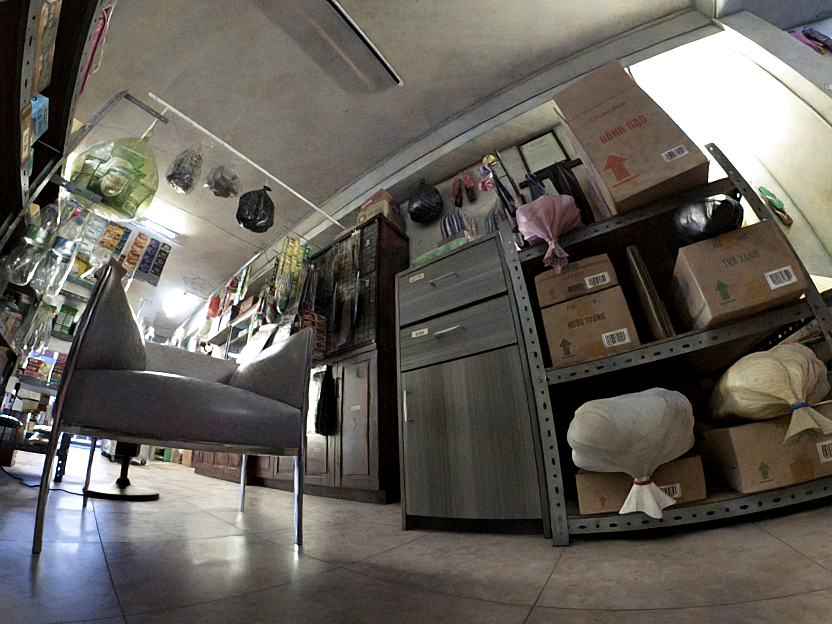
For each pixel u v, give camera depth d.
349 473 1.732
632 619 0.272
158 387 0.644
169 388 0.666
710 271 0.563
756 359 0.468
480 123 2.292
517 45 1.764
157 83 1.704
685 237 0.644
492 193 2.302
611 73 0.821
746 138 1.548
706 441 0.639
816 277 1.018
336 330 2.241
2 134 0.396
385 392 1.858
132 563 0.429
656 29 1.444
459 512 0.875
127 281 1.667
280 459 2.174
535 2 1.465
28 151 0.465
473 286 1.127
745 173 1.574
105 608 0.257
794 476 0.366
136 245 2.114
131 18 1.219
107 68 1.458
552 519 0.663
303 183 2.938
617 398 0.607
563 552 0.582
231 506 1.262
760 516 0.430
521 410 0.878
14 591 0.200
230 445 0.734
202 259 3.898
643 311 0.841
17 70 0.299
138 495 1.041
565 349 0.822
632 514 0.565
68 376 0.484
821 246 1.167
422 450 1.028
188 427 0.660
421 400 1.100
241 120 2.187
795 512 0.372
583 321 0.814
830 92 0.725
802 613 0.149
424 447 1.028
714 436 0.573
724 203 0.508
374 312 2.054
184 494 1.426
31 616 0.175
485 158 2.319
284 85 1.974
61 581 0.276
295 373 0.960
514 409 0.892
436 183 2.733
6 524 0.381
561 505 0.664
